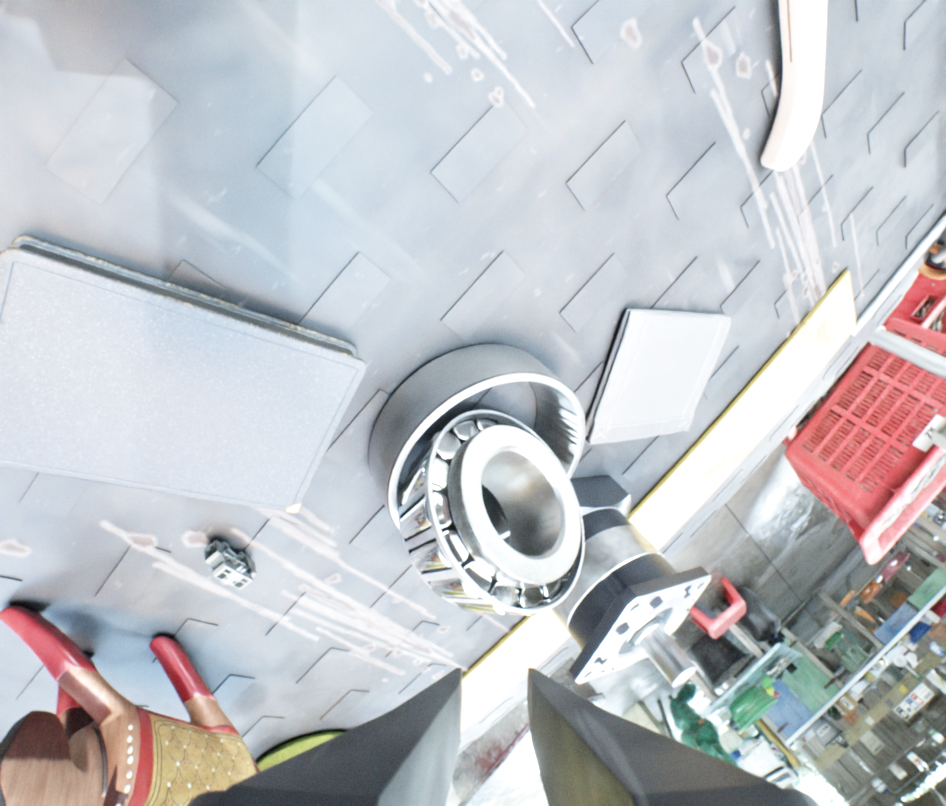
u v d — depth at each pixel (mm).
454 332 288
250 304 227
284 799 61
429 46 204
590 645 324
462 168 240
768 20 272
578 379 355
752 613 3118
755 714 2996
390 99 209
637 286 336
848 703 4392
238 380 221
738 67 278
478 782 2039
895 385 1175
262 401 232
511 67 225
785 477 2663
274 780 65
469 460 265
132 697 314
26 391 178
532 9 214
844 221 414
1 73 146
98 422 199
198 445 227
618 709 3559
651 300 349
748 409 482
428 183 237
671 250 333
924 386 1127
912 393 1138
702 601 3071
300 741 426
